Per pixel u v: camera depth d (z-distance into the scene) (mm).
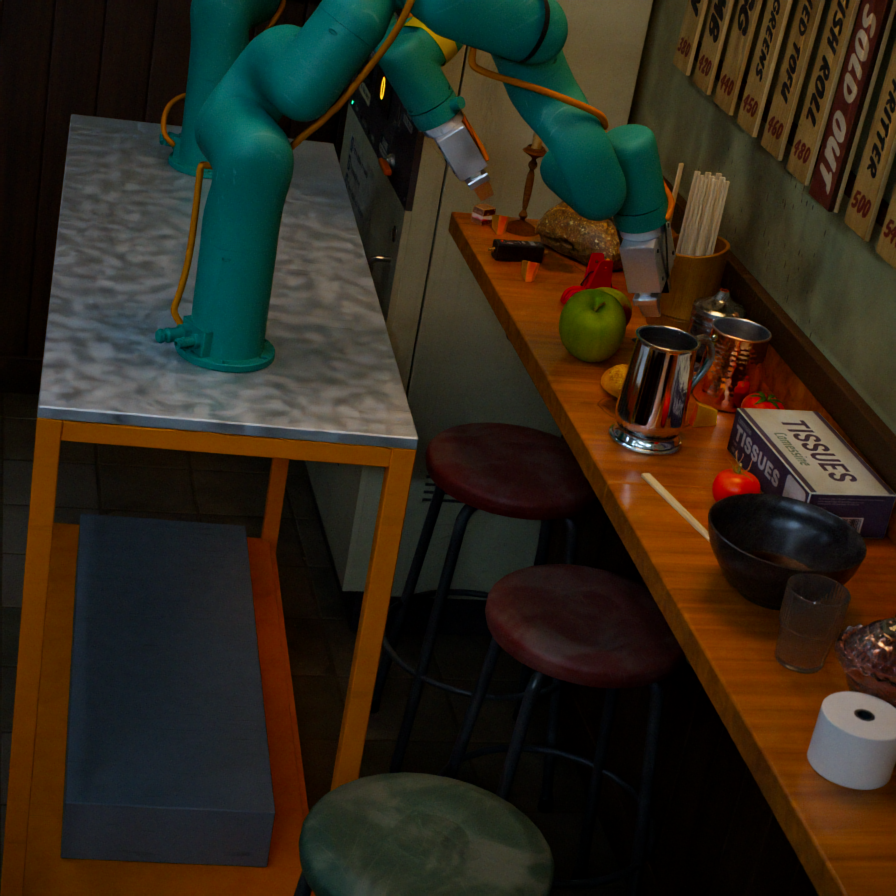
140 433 2256
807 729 1886
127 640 3058
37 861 2689
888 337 2373
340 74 2285
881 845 1728
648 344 2362
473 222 3111
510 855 2151
